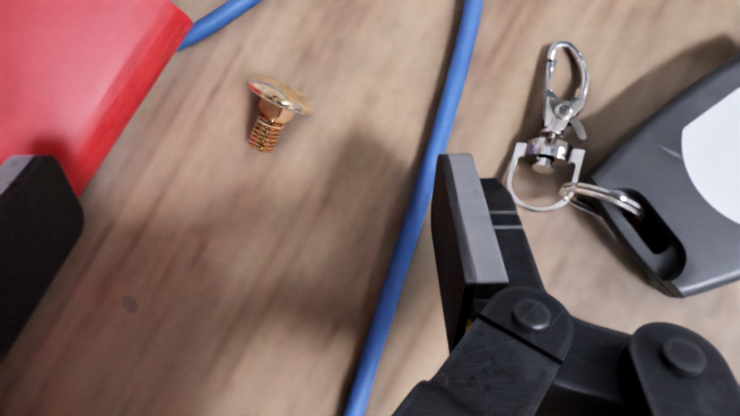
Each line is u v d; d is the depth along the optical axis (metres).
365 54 0.146
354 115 0.144
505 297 0.072
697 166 0.116
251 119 0.149
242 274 0.142
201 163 0.149
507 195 0.097
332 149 0.143
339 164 0.142
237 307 0.141
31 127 0.131
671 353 0.063
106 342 0.146
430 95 0.141
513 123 0.136
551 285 0.129
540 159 0.126
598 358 0.070
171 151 0.152
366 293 0.136
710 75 0.117
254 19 0.154
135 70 0.138
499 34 0.140
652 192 0.115
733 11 0.131
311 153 0.144
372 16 0.147
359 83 0.145
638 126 0.119
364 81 0.145
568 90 0.135
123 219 0.151
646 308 0.124
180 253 0.146
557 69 0.136
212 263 0.144
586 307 0.126
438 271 0.104
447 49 0.142
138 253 0.148
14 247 0.093
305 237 0.141
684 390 0.061
